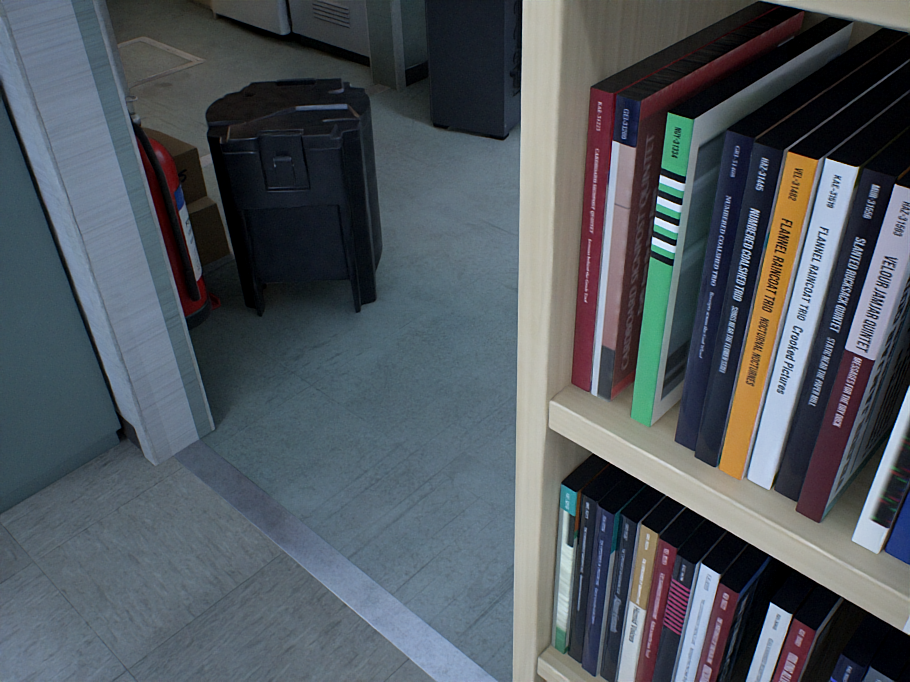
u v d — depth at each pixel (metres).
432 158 2.652
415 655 1.336
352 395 1.814
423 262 2.201
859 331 0.293
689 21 0.364
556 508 0.468
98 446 1.690
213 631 1.384
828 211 0.284
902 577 0.325
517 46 2.570
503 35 2.525
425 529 1.530
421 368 1.875
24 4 1.170
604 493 0.448
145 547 1.520
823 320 0.306
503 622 1.379
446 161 2.633
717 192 0.309
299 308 2.064
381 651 1.346
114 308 1.463
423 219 2.368
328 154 1.790
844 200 0.279
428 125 2.838
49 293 1.476
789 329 0.316
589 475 0.459
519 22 2.587
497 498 1.580
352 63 3.293
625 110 0.322
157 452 1.661
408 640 1.357
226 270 2.203
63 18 1.214
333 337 1.971
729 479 0.366
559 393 0.412
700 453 0.372
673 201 0.324
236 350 1.946
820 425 0.329
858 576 0.329
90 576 1.476
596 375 0.402
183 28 3.676
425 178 2.553
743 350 0.334
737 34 0.366
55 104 1.254
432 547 1.499
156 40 3.570
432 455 1.671
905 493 0.317
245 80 3.197
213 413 1.785
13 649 1.371
